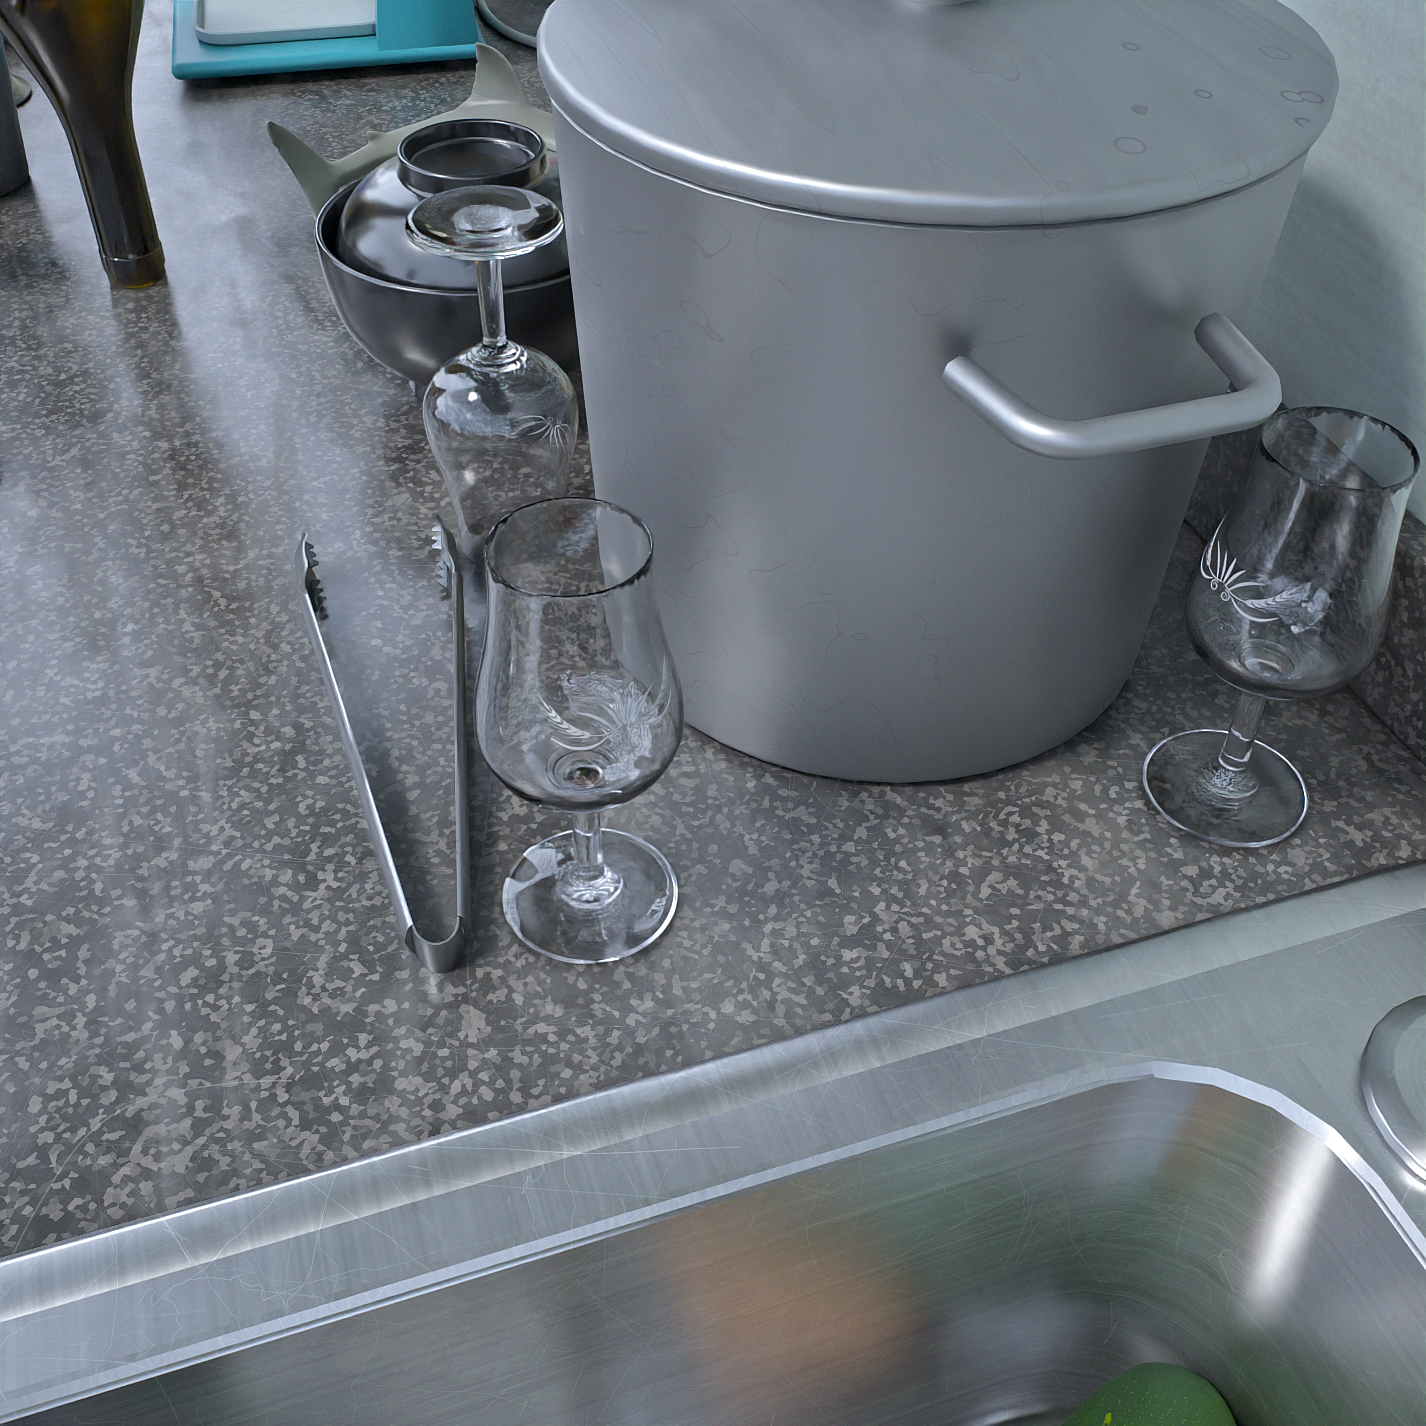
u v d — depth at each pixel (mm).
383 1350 366
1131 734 500
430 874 452
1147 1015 414
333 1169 376
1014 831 467
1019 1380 492
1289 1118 394
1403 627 485
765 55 382
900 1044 405
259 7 956
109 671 517
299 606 544
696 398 402
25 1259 357
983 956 431
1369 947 432
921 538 408
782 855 459
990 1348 472
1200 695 514
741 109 364
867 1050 403
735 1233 386
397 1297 356
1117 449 344
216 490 597
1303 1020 413
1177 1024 412
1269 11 424
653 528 450
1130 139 355
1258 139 360
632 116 366
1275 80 384
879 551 412
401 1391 379
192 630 534
